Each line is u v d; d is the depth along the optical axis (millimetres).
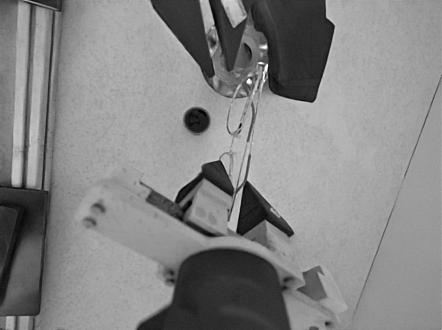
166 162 305
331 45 320
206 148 313
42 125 241
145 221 79
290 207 367
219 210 104
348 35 323
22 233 250
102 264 317
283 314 69
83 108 268
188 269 82
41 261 262
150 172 303
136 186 92
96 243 308
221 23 106
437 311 329
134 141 289
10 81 246
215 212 100
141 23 262
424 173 377
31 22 219
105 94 270
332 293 112
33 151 240
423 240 362
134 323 350
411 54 354
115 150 287
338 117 349
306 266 403
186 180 317
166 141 299
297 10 290
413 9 337
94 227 83
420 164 386
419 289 356
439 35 357
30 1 207
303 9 291
